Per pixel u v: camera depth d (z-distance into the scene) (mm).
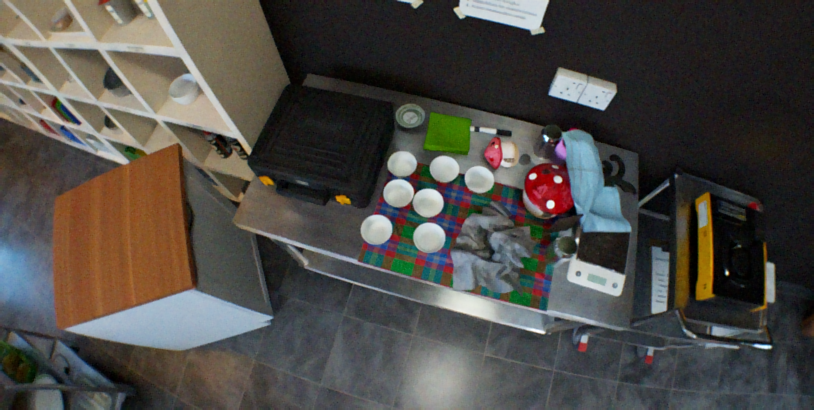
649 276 1304
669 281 997
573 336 1672
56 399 988
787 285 1705
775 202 1130
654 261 1325
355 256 1025
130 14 840
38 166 2030
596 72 954
